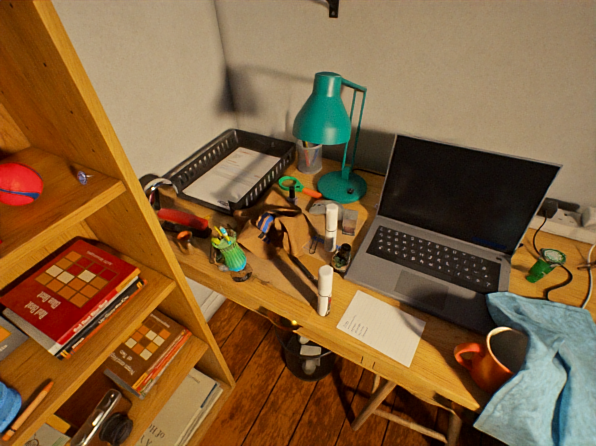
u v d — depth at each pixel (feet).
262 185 3.025
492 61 2.317
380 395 3.120
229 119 3.853
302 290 2.268
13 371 1.901
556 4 1.983
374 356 1.932
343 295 2.238
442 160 2.290
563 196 2.652
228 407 3.945
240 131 3.687
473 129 2.667
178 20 2.827
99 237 2.600
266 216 2.477
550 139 2.443
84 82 1.351
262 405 3.942
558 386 1.625
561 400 1.650
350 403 3.929
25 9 1.175
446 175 2.319
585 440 1.526
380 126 3.061
